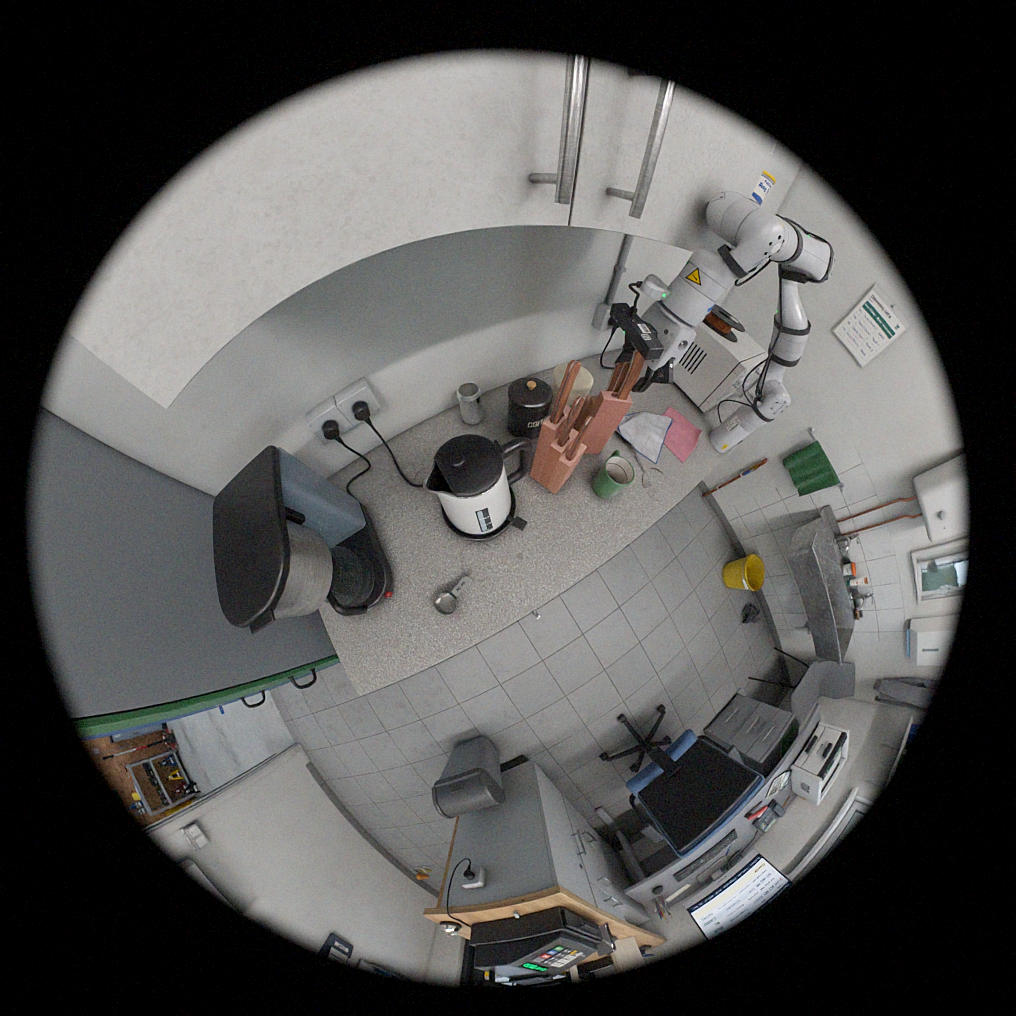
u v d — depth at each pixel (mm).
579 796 923
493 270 337
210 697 163
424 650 482
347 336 326
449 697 1197
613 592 1361
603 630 1295
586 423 344
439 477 438
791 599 937
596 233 292
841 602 485
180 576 211
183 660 149
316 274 83
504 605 510
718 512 1459
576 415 352
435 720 1147
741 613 1242
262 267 55
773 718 597
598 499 577
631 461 608
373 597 479
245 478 252
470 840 489
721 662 1149
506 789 799
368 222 69
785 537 926
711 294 157
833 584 547
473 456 364
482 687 1216
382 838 745
